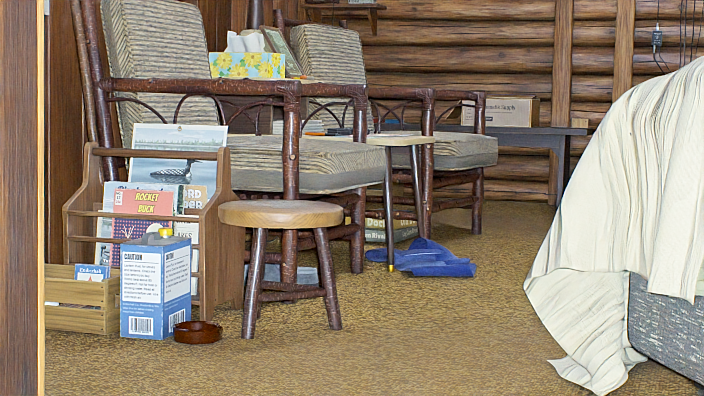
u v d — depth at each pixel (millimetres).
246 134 3680
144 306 2494
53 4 3085
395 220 4343
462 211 5566
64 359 2288
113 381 2121
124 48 3132
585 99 6005
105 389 2062
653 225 2015
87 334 2531
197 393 2049
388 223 3555
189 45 3452
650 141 2010
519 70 6106
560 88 5957
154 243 2507
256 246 2531
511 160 6144
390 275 3482
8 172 1403
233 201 2681
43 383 1510
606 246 2083
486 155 4362
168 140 2965
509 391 2111
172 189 2781
